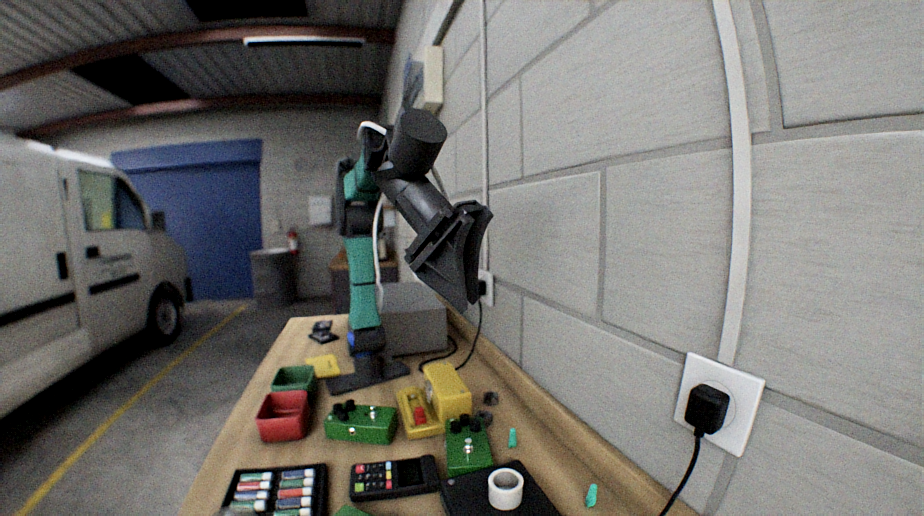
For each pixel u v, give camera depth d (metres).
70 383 1.487
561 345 0.512
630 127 0.346
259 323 3.595
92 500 0.702
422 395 0.591
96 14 1.300
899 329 0.109
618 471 0.350
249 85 3.597
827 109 0.147
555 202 0.511
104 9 1.292
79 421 1.150
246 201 4.656
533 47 0.526
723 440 0.230
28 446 0.726
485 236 0.785
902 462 0.087
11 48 0.906
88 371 1.748
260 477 0.348
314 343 0.905
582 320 0.461
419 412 0.510
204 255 4.459
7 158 0.751
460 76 0.931
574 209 0.465
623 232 0.374
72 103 2.377
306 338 0.942
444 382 0.559
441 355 0.848
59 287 1.208
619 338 0.387
